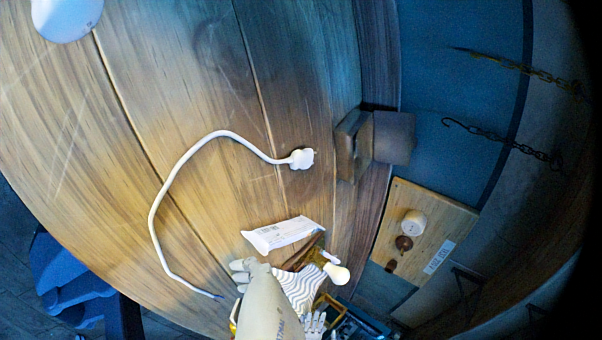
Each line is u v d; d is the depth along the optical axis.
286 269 0.426
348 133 0.365
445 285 0.392
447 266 0.379
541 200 0.112
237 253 0.330
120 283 0.215
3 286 0.533
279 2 0.243
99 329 1.037
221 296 0.340
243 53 0.236
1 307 0.481
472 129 0.252
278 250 0.404
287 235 0.315
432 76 0.290
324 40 0.312
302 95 0.313
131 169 0.197
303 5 0.267
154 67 0.185
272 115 0.289
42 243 0.581
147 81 0.185
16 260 0.626
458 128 0.280
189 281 0.286
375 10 0.305
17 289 0.608
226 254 0.315
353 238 0.708
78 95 0.149
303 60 0.295
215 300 0.333
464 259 0.321
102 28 0.144
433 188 0.377
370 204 0.563
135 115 0.187
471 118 0.248
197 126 0.229
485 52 0.177
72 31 0.101
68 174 0.158
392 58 0.331
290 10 0.256
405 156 0.392
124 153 0.189
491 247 0.239
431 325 0.414
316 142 0.368
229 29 0.217
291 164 0.323
